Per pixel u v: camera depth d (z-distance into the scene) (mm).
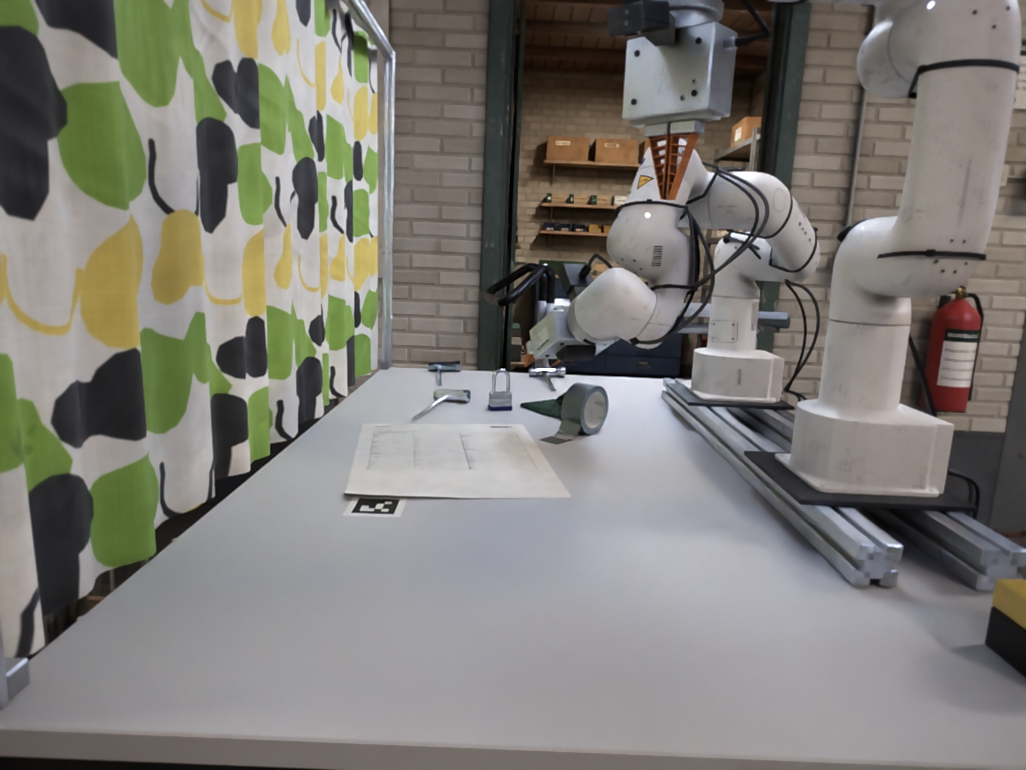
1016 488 2919
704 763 397
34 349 480
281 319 958
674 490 853
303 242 1053
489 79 2601
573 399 1083
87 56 514
